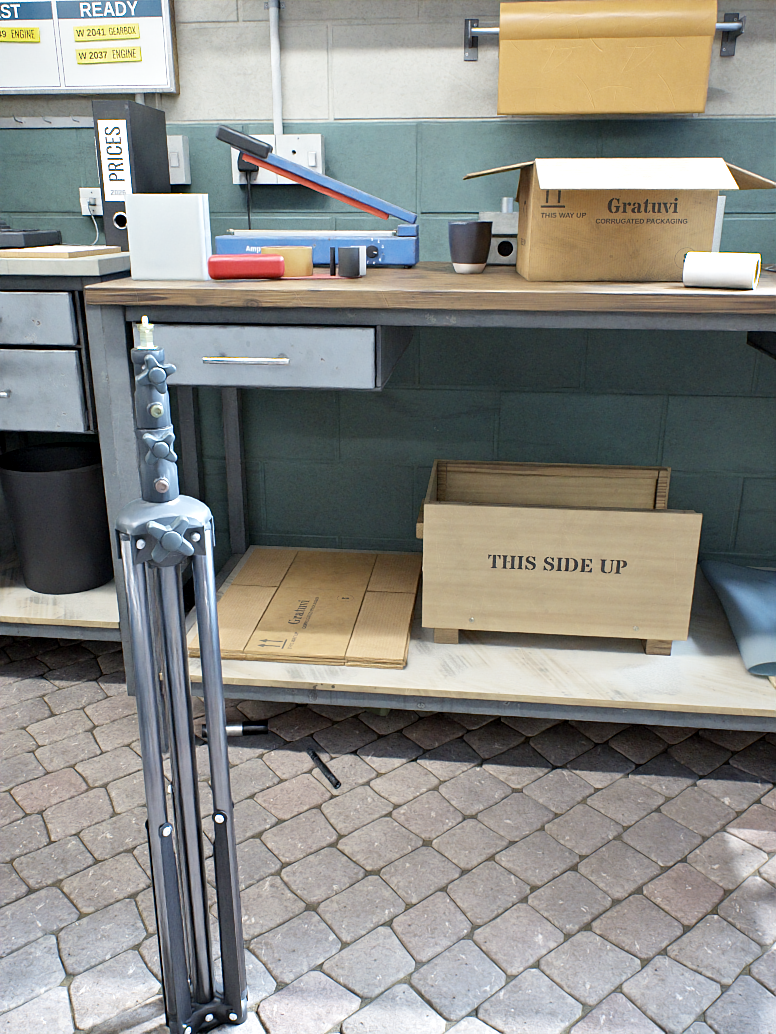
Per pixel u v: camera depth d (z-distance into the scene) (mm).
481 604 1747
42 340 1682
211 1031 1160
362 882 1414
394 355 1647
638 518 1653
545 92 1800
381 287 1401
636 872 1435
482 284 1454
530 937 1308
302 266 1561
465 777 1673
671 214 1467
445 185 2014
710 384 2093
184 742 1029
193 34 1970
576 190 1461
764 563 2221
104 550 2047
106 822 1550
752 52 1859
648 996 1210
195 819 1068
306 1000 1204
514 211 2015
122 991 1218
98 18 1938
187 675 1009
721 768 1699
